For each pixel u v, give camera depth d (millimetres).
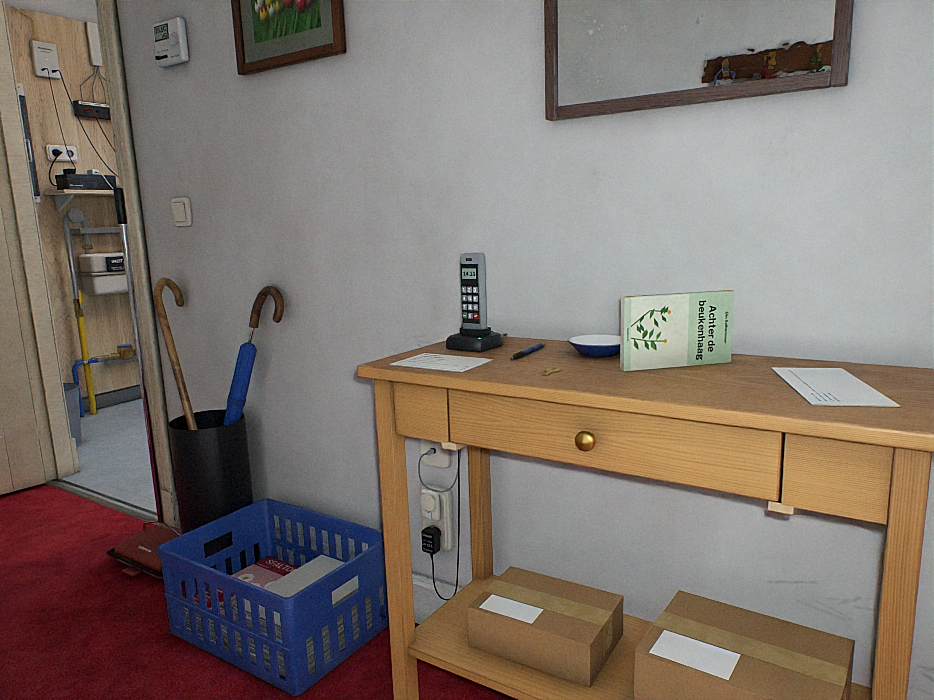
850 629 1167
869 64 1008
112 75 2018
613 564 1399
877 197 1033
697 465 901
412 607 1275
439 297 1520
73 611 1828
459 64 1386
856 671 1174
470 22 1355
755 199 1127
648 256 1243
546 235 1348
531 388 988
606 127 1242
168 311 2100
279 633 1501
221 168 1845
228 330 1955
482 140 1388
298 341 1801
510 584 1325
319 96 1607
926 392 882
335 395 1760
